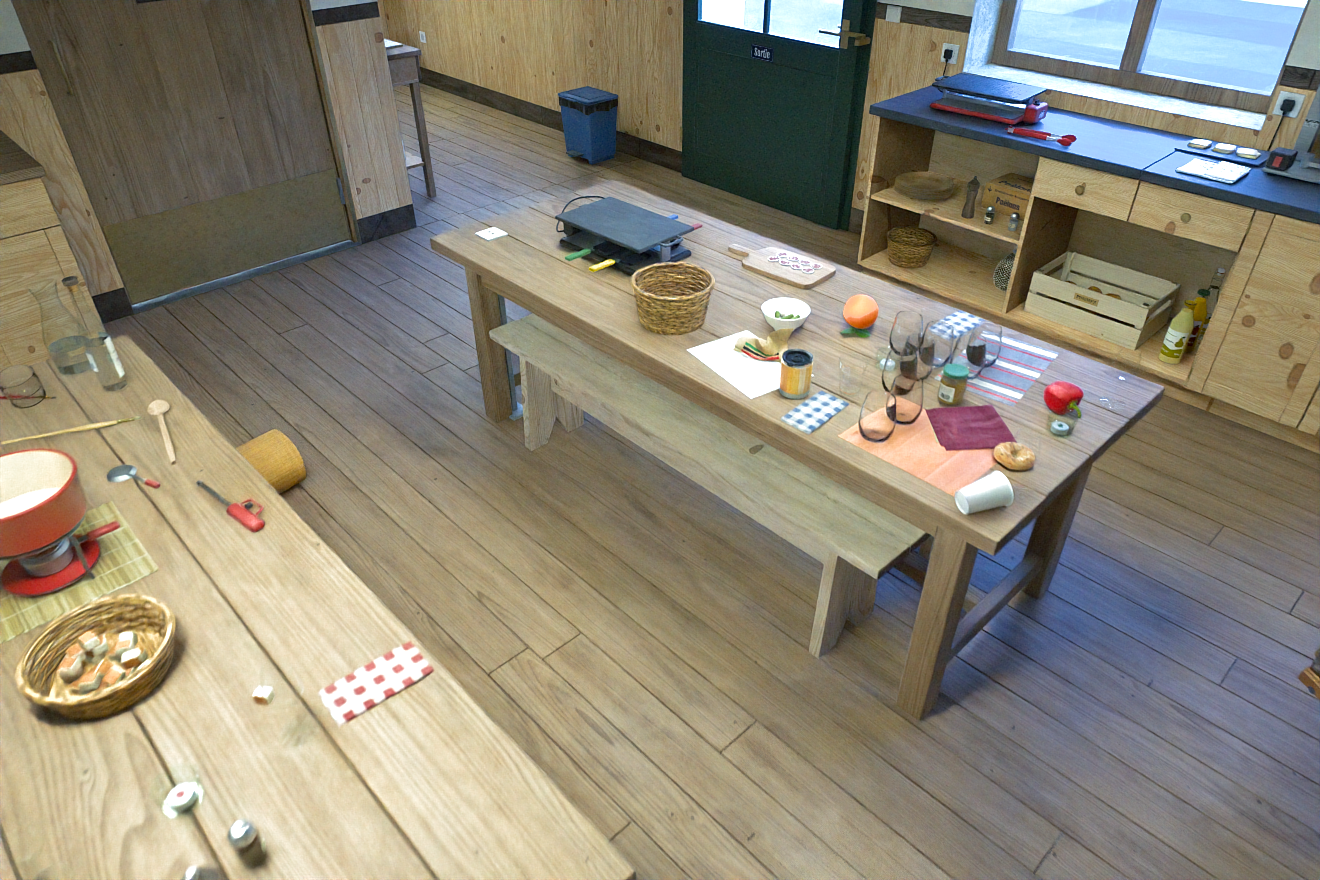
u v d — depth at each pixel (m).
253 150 4.378
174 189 4.205
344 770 1.395
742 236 3.112
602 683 2.461
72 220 3.922
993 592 2.504
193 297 4.414
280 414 3.556
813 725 2.346
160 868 1.268
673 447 2.617
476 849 1.289
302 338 4.062
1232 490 3.139
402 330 4.129
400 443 3.391
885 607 2.689
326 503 3.101
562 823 1.321
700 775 2.226
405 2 7.450
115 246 4.133
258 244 4.591
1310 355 3.143
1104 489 3.147
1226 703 2.398
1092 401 2.246
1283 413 3.278
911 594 2.733
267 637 1.619
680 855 2.058
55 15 3.622
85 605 1.581
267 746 1.432
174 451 2.088
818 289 2.770
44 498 1.739
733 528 2.985
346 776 1.387
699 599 2.719
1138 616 2.656
